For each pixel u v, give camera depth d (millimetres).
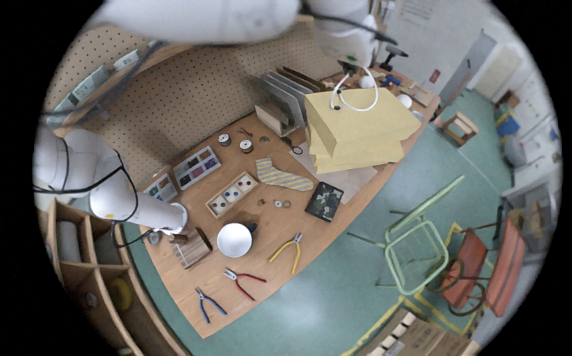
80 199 1214
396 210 1351
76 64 115
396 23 1278
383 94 449
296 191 534
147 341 511
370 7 594
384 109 407
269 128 674
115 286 735
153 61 224
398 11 1135
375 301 957
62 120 130
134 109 334
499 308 310
